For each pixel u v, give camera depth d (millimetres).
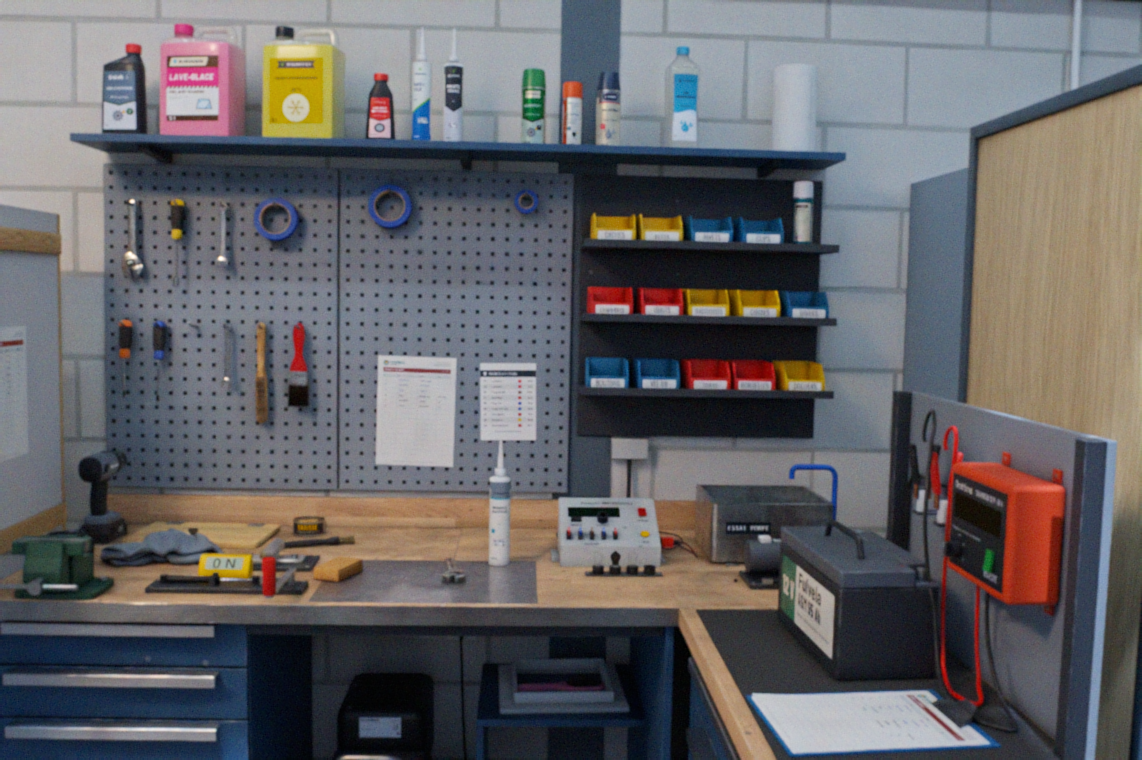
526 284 2876
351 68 2825
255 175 2816
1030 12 2903
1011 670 1702
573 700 2640
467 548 2684
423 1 2821
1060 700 1485
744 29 2868
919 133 2916
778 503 2575
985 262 2366
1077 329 1962
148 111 2808
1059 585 1551
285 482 2887
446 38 2831
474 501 2916
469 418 2898
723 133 2889
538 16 2838
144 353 2840
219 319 2842
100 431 2869
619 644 2990
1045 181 2092
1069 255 1995
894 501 2188
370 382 2877
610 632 2262
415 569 2465
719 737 1723
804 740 1529
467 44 2835
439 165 2858
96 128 2804
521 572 2460
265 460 2880
